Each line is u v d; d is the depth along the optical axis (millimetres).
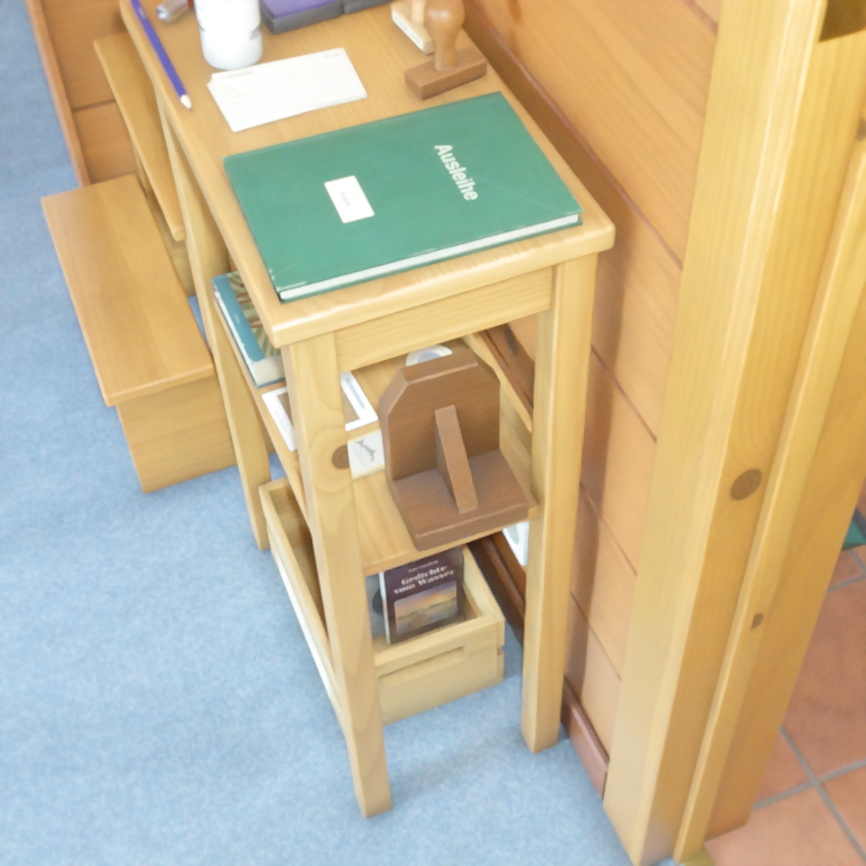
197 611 1578
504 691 1494
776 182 691
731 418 828
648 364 956
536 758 1438
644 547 1040
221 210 912
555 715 1392
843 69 647
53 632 1565
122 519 1674
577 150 959
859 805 1392
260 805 1412
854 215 712
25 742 1470
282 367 1224
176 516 1674
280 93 995
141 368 1555
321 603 1569
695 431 881
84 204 1761
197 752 1456
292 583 1498
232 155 931
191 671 1524
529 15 967
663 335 916
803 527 964
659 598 1043
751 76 681
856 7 620
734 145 719
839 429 886
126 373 1551
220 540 1647
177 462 1680
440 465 1108
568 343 968
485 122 947
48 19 1641
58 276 1982
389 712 1451
